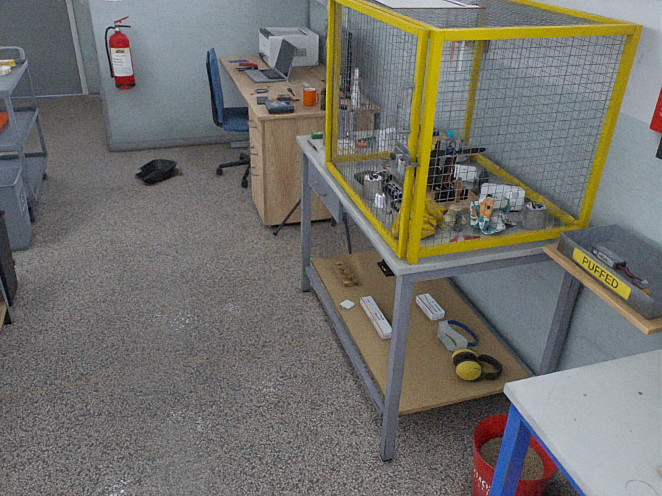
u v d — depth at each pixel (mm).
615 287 1504
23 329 2740
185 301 2972
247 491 2005
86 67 6103
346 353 2652
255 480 2045
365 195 2106
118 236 3543
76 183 4208
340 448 2178
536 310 2280
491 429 2010
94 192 4083
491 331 2528
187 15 4457
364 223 1937
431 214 1867
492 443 1989
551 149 2073
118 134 4728
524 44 2143
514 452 1260
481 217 1884
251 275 3202
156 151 4810
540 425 1114
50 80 6060
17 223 3274
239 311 2909
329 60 2139
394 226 1754
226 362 2577
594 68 1827
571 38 1907
